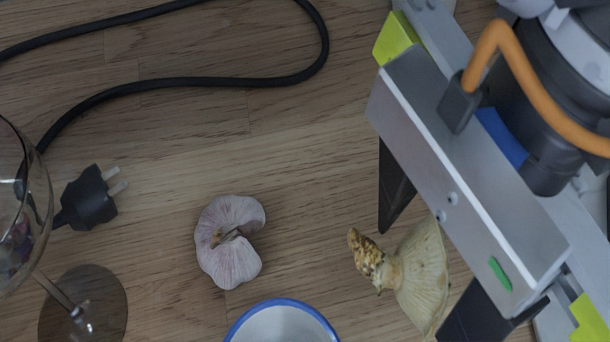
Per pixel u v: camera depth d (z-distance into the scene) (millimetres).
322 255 454
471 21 535
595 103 222
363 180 477
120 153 485
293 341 395
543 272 204
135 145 488
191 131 493
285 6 540
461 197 216
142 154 485
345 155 485
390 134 239
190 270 449
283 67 516
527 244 208
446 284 312
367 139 491
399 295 335
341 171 480
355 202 470
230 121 497
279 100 504
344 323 435
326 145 489
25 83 509
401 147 236
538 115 236
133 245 456
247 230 440
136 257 453
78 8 538
